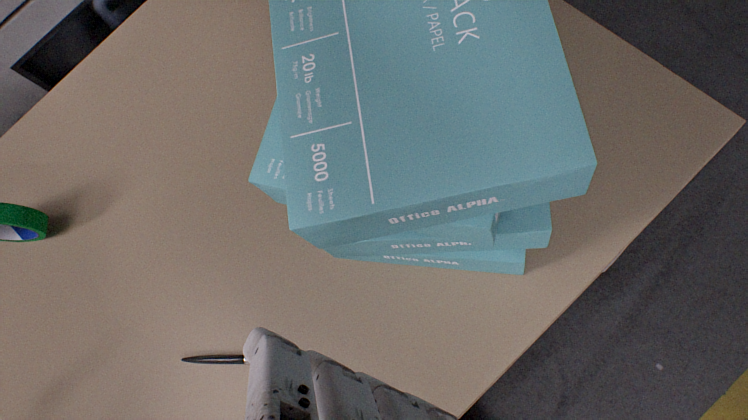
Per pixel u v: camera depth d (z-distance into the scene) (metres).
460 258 0.534
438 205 0.382
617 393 1.204
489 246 0.468
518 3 0.398
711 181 1.292
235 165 0.695
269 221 0.661
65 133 0.776
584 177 0.374
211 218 0.680
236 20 0.767
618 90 0.612
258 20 0.758
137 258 0.687
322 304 0.615
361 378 0.163
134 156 0.736
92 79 0.795
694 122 0.582
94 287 0.688
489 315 0.570
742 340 1.179
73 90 0.797
